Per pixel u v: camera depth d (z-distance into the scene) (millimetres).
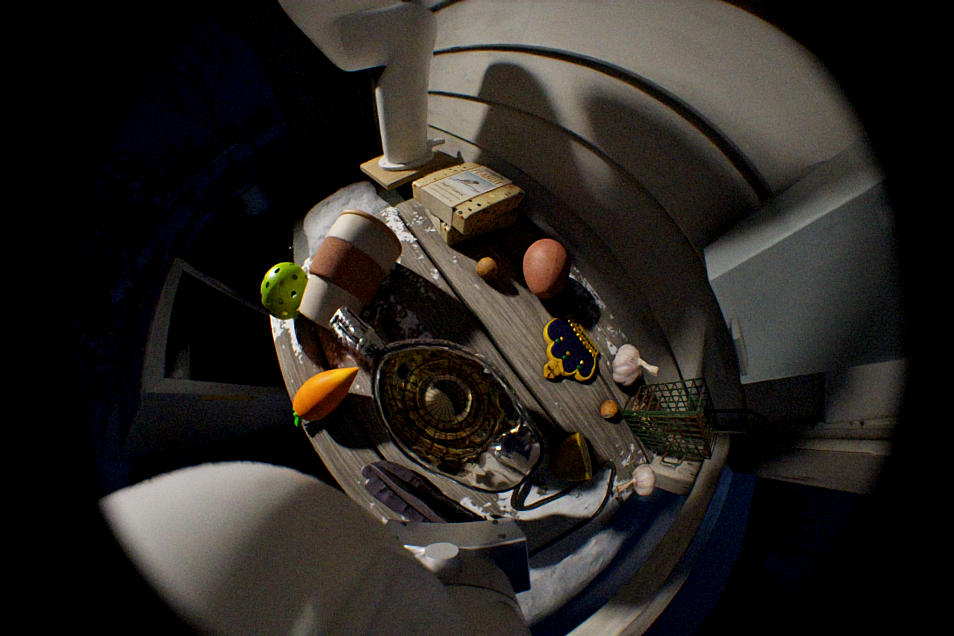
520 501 151
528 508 142
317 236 374
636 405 214
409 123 183
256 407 288
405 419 126
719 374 113
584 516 145
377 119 423
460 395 159
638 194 136
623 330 264
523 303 230
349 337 75
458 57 104
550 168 204
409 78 100
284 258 757
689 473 107
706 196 65
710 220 73
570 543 124
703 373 139
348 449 139
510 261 247
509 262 246
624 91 54
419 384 153
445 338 201
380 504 122
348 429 148
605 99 74
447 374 163
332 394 124
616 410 180
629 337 258
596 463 178
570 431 189
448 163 297
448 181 197
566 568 209
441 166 293
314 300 118
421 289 213
